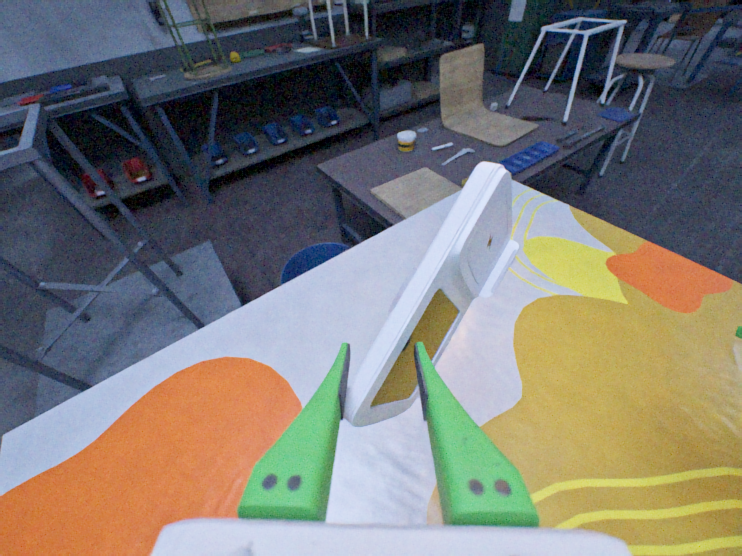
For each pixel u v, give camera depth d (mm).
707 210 1947
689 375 479
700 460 401
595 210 2036
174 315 1123
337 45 2328
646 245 684
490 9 4661
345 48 2321
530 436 440
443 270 143
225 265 1952
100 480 444
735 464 394
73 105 1717
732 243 1730
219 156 2619
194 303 1156
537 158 1442
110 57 2098
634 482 392
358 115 3080
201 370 557
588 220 760
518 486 81
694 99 3210
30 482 448
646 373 487
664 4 3046
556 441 432
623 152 2540
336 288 670
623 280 621
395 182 1371
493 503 77
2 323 1760
